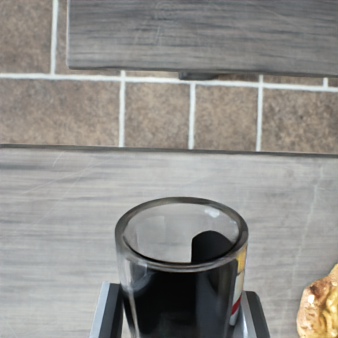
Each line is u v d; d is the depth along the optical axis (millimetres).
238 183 327
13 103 1052
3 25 1037
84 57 616
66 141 1067
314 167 331
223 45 629
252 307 219
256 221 330
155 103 1076
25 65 1048
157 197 324
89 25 614
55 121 1062
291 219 332
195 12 623
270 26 632
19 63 1046
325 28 638
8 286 321
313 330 328
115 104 1069
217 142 1093
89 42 615
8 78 1047
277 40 634
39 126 1060
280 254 333
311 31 636
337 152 1117
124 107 1071
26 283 321
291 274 335
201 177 325
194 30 625
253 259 332
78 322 326
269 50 634
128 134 1076
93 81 1062
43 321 324
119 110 1071
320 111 1106
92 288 325
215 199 327
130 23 618
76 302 325
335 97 1107
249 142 1099
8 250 319
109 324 201
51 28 1046
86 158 318
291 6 632
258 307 219
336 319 329
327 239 335
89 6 612
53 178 318
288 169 329
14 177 316
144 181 322
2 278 320
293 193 331
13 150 315
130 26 618
